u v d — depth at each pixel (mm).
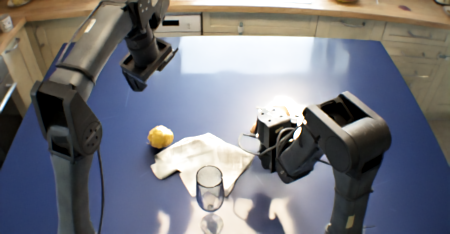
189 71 1216
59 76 464
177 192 858
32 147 951
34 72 1821
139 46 645
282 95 1127
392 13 1610
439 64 1843
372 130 449
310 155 575
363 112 485
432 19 1605
